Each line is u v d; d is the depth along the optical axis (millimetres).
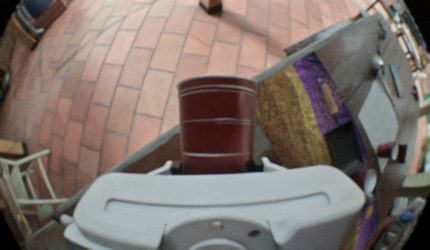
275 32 1479
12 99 1187
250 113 171
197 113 162
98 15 1405
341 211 65
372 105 592
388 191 548
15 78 1226
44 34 1344
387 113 598
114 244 70
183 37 1410
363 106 585
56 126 1235
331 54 602
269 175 128
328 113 563
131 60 1357
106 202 97
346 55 612
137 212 94
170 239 76
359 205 65
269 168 161
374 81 614
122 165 499
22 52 1284
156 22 1417
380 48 641
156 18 1424
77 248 60
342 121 564
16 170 620
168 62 1372
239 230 73
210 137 159
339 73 593
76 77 1308
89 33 1372
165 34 1405
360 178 450
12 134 1133
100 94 1304
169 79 1354
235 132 161
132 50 1369
